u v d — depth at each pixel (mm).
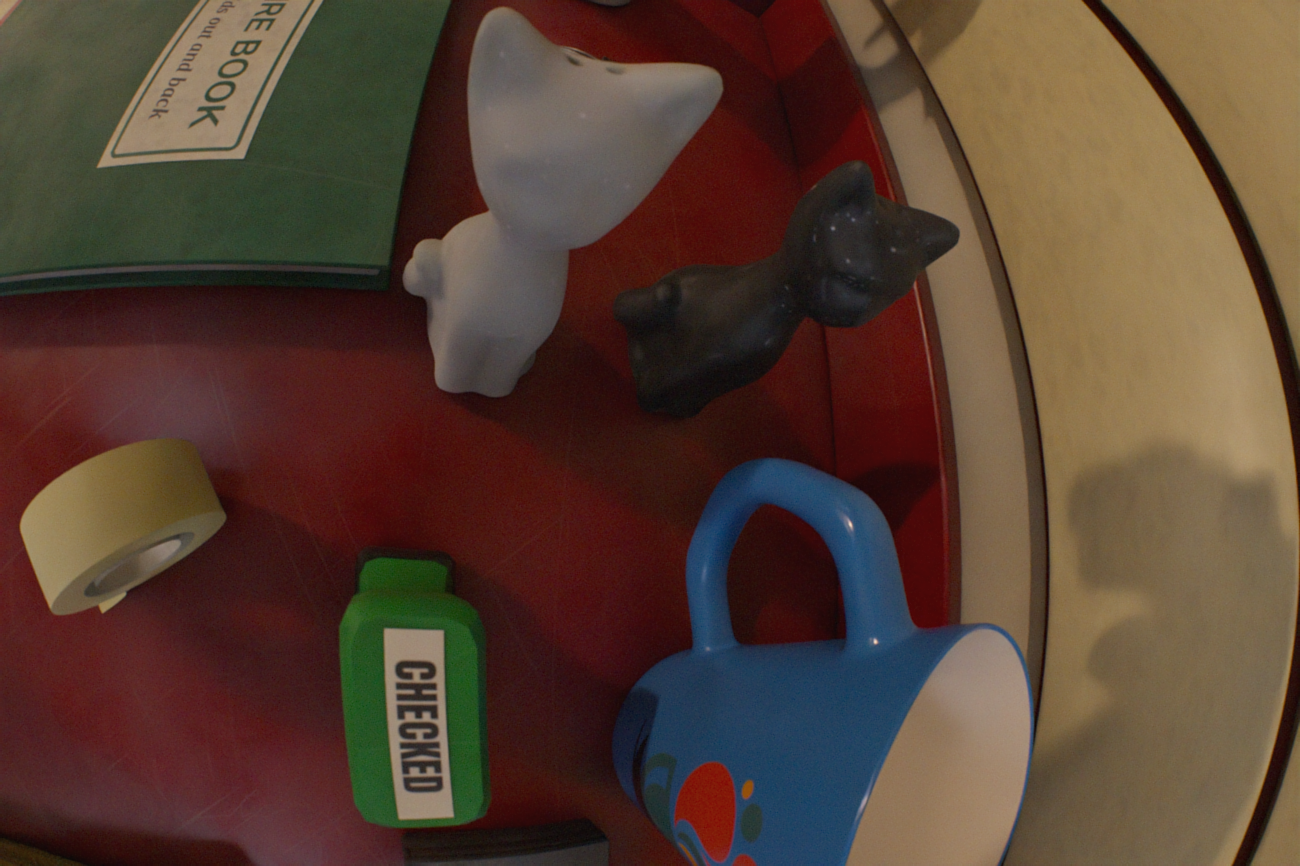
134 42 72
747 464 126
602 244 180
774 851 61
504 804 123
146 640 81
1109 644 93
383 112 124
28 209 55
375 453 129
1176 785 53
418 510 132
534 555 147
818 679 88
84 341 82
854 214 87
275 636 104
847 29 236
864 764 59
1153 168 83
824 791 61
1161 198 82
